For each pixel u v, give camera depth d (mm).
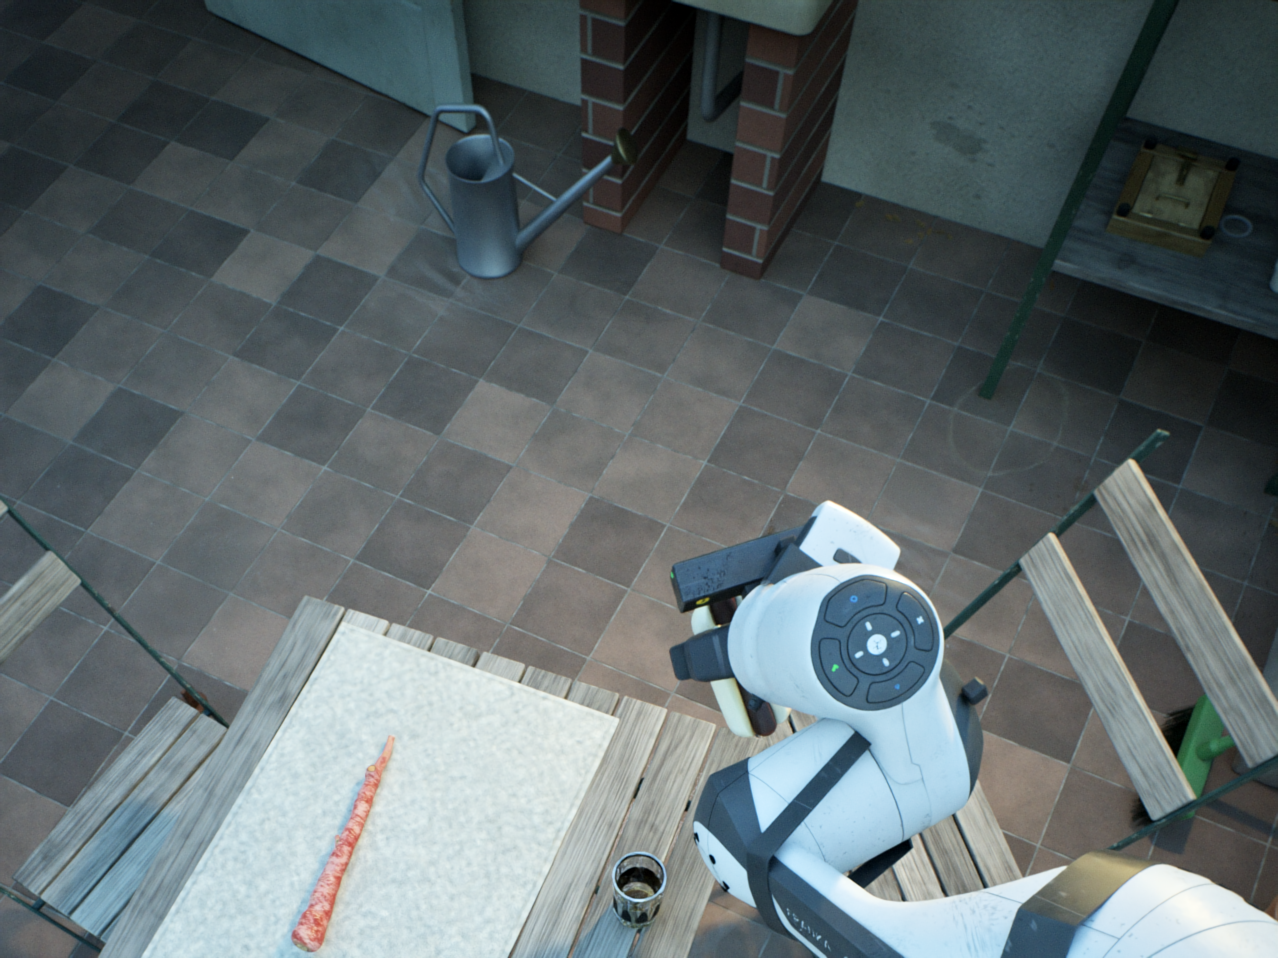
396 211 2366
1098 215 1853
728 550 657
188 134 2479
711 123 2366
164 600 2002
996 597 1952
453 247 2320
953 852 1264
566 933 969
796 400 2135
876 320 2207
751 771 560
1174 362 2143
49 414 2178
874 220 2313
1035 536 1998
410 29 2294
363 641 1084
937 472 2060
